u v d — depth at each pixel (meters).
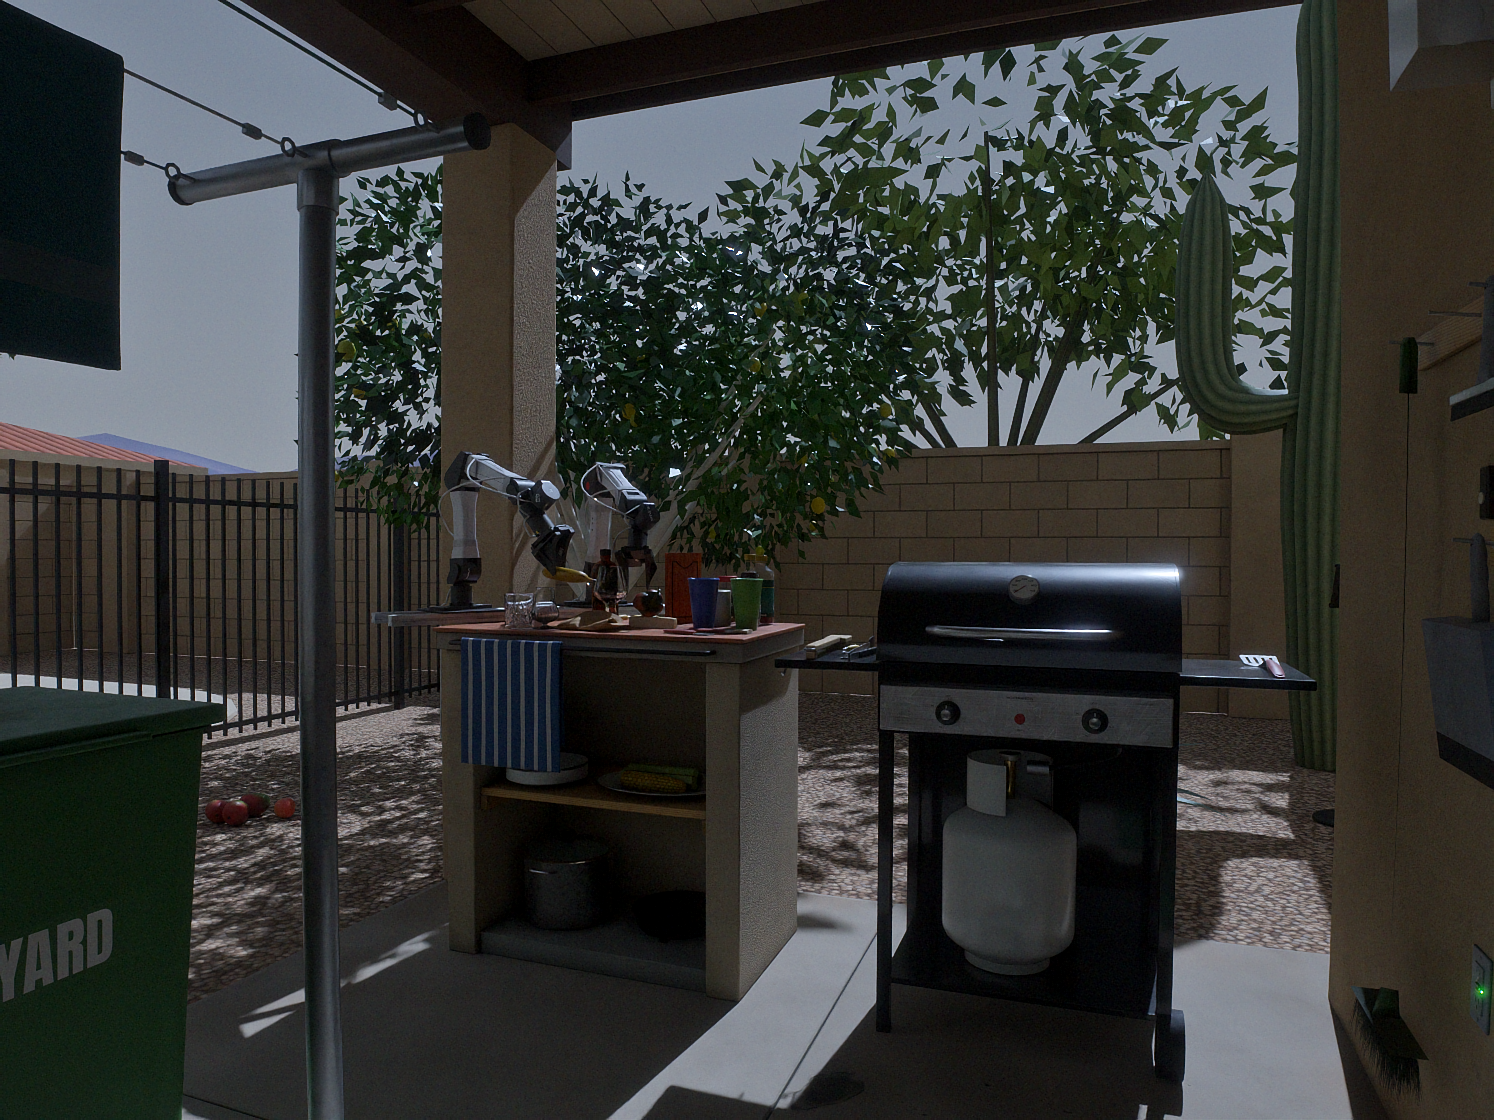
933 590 2.169
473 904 2.602
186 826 1.310
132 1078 1.245
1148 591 2.015
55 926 1.139
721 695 2.338
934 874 2.538
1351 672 2.195
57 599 4.433
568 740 2.971
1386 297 1.933
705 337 5.533
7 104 0.917
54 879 1.136
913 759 2.528
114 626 10.177
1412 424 1.774
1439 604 1.626
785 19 2.858
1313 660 4.820
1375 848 1.974
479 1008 2.296
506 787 2.619
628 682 2.895
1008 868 2.127
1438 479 1.635
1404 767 1.799
